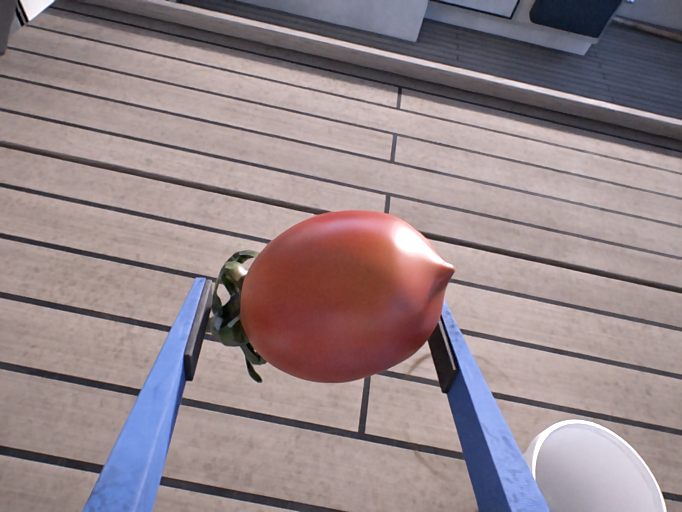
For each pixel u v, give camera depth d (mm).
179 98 509
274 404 326
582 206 509
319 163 482
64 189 408
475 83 602
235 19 587
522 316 406
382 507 298
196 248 394
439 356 139
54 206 396
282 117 518
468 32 2275
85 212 397
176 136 471
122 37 561
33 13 1118
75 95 484
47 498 272
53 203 397
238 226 415
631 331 415
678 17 2669
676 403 379
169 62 546
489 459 107
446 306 150
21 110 458
